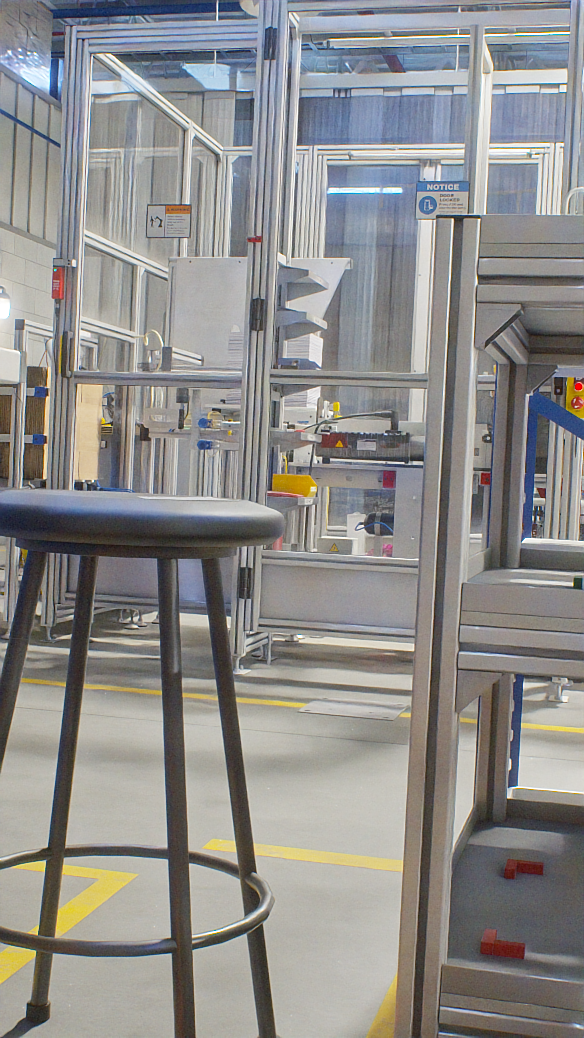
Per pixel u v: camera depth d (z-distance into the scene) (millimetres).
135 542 1311
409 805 1193
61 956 1883
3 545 10404
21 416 5056
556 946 1323
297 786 2965
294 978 1843
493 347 1567
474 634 1176
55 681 4200
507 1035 1189
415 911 1194
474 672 1178
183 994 1320
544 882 1533
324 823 2664
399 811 2787
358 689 4323
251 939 1572
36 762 3076
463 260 1171
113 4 15206
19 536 1339
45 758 3121
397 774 3130
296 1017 1711
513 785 2273
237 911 2111
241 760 1548
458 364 1174
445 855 1187
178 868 1335
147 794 2829
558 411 1888
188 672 4514
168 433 5624
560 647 1159
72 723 1588
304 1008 1741
